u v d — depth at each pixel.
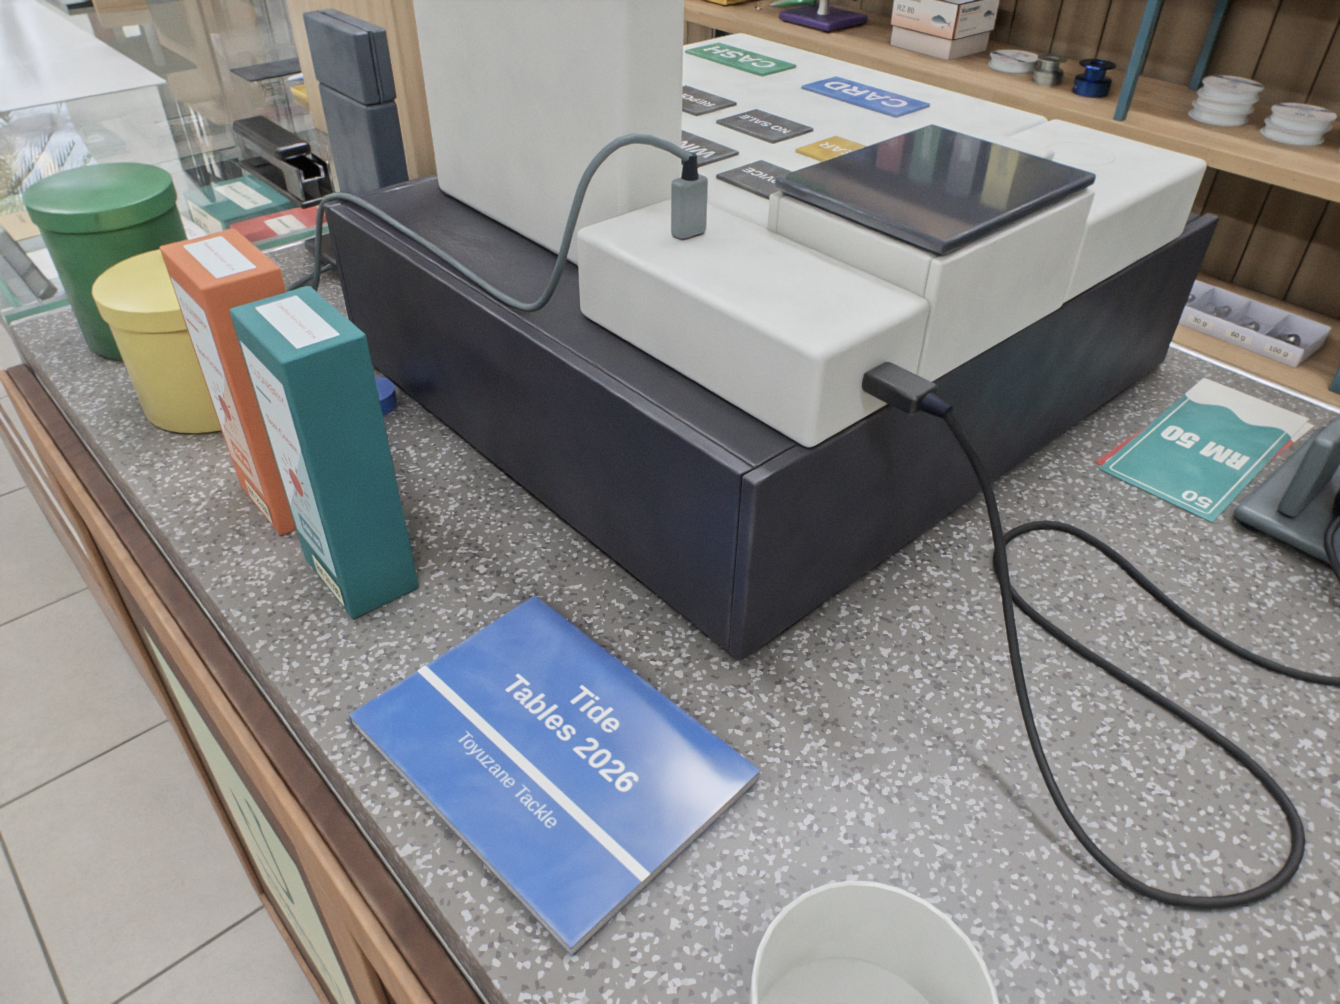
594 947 0.332
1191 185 0.519
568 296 0.482
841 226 0.410
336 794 0.416
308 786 0.417
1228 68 1.665
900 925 0.306
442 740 0.391
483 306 0.473
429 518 0.509
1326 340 1.633
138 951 1.245
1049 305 0.469
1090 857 0.361
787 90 0.609
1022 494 0.532
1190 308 1.643
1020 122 0.566
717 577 0.413
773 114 0.564
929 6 1.805
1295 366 1.556
